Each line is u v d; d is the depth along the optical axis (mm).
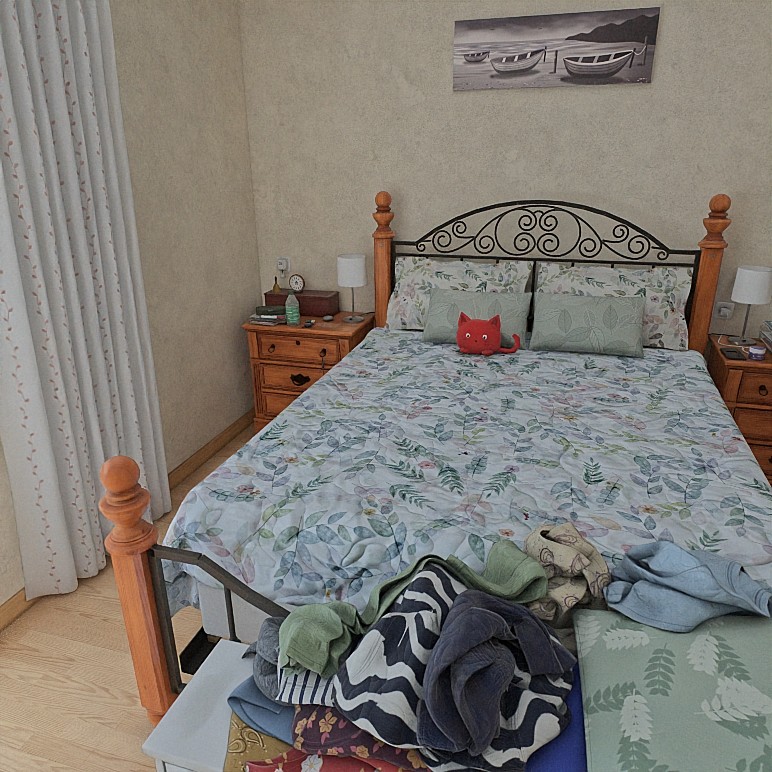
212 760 1172
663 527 1511
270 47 3254
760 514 1555
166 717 1262
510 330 2846
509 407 2221
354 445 1948
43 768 1680
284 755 1162
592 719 1020
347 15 3092
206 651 1803
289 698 1196
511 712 1044
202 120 3027
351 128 3280
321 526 1546
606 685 1052
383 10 3037
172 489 3059
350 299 3625
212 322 3286
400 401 2285
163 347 2904
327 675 1191
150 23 2608
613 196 3031
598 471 1776
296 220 3550
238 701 1271
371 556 1504
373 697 1063
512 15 2886
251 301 3668
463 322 2793
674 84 2798
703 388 2363
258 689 1292
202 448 3295
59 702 1882
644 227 3039
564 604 1166
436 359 2737
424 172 3250
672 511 1577
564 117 2972
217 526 1619
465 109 3086
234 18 3208
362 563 1515
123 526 1488
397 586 1241
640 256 3090
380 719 1037
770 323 2809
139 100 2589
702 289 2911
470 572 1225
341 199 3430
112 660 2036
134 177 2605
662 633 1105
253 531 1590
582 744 1023
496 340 2754
